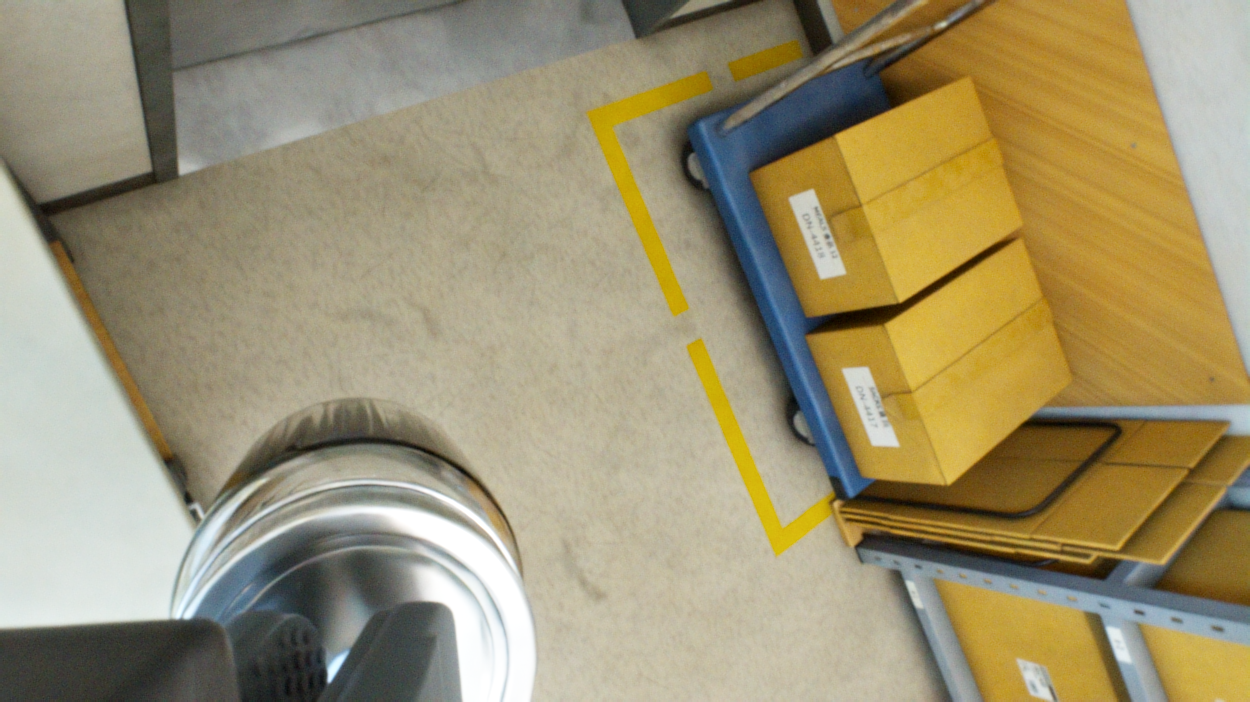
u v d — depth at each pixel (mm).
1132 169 1281
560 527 1329
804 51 1691
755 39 1628
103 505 321
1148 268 1325
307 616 153
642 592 1393
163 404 1069
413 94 1270
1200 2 1127
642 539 1402
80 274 1037
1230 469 1214
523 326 1329
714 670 1450
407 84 1264
